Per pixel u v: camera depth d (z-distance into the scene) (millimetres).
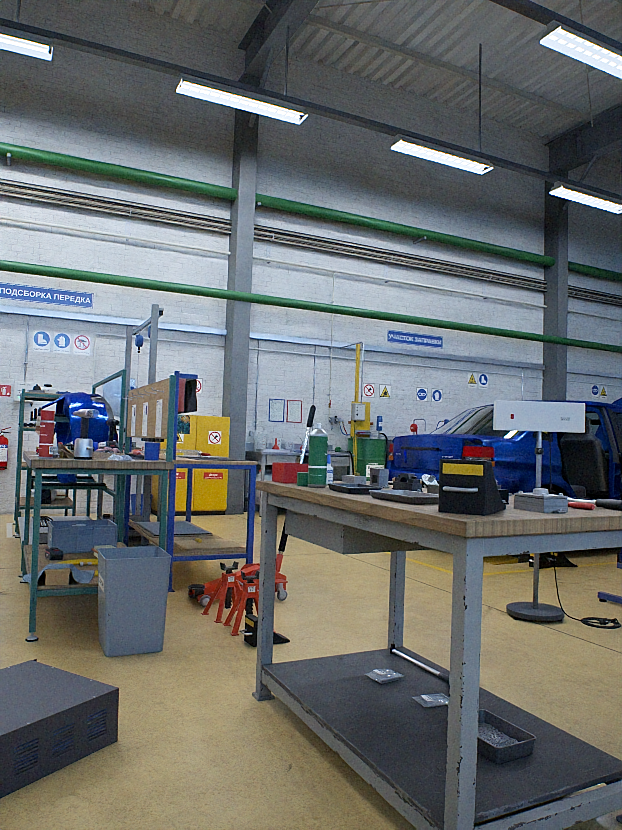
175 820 1657
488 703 2162
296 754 2048
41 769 1830
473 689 1423
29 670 2209
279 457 8552
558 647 3248
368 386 9990
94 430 4744
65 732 1906
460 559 1441
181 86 7201
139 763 1948
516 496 1719
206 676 2704
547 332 11566
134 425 4308
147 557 3245
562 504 1658
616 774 1700
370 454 9218
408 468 6420
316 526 2282
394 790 1630
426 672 2449
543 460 5840
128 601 2919
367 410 9194
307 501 2182
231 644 3145
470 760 1416
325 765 1982
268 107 7580
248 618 3182
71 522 4293
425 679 2374
